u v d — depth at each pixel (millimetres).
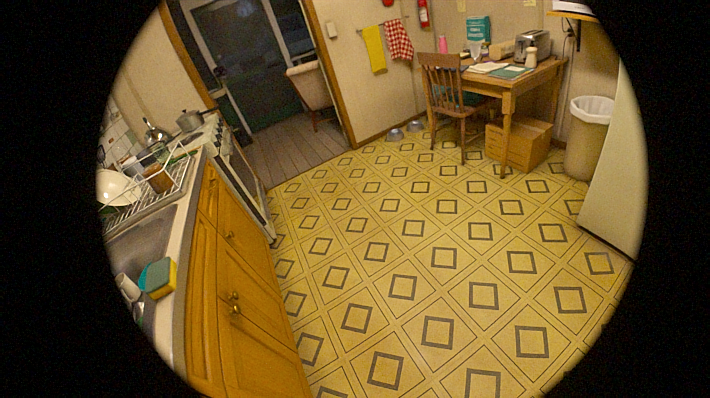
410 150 2407
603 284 1010
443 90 2640
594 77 1406
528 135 1635
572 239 1257
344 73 2266
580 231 1278
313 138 3224
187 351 430
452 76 1687
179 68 1616
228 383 488
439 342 1051
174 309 448
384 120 2718
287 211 2101
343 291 1379
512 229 1425
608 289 979
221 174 1403
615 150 927
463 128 1878
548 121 1812
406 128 2806
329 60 2134
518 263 1248
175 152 1304
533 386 796
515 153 1765
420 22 2388
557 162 1768
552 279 1126
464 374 920
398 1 2185
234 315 720
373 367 1029
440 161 2144
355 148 2682
